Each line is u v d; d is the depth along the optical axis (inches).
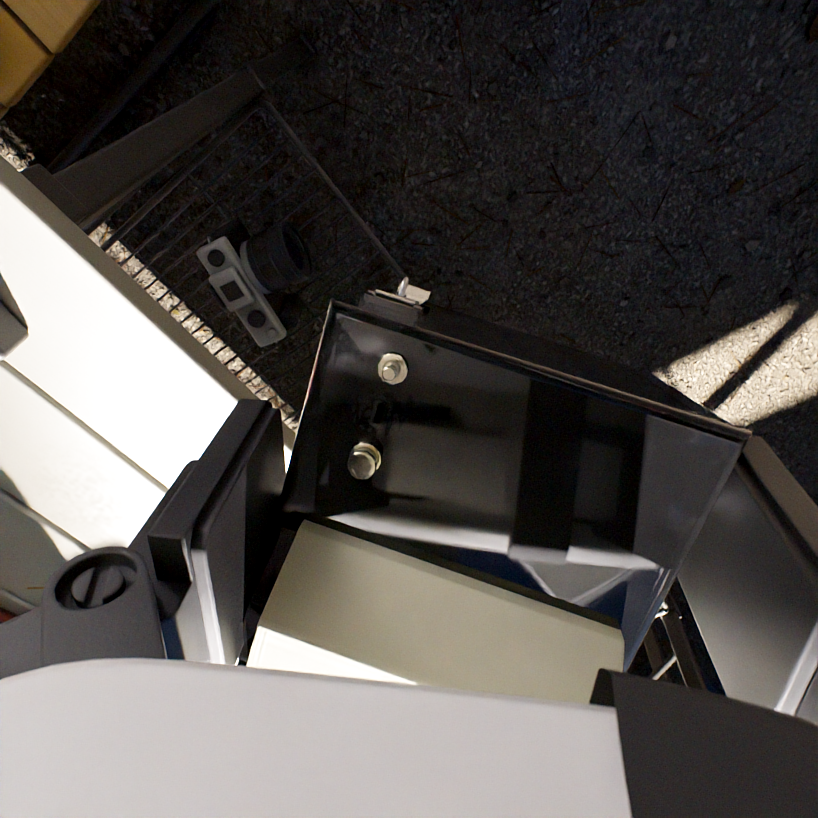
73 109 34.96
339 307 3.91
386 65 32.61
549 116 33.54
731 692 3.74
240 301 24.59
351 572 4.13
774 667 3.31
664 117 33.25
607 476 3.94
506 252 38.13
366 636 3.91
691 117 33.19
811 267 37.58
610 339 41.21
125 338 10.01
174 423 10.99
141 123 35.10
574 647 4.06
